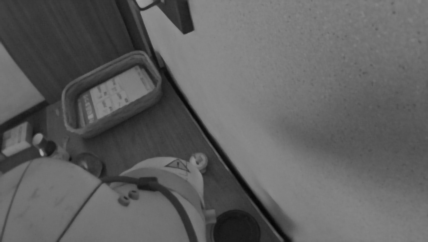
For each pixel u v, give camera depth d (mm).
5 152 1518
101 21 1827
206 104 480
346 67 119
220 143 551
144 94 698
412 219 108
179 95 814
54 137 628
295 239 374
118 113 675
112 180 129
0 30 1354
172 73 716
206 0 242
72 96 715
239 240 323
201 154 507
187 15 304
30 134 1687
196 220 124
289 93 183
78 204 80
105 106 676
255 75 222
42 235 62
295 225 332
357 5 96
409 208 108
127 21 2013
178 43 452
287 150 234
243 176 501
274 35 166
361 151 133
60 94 1946
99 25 1835
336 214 196
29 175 77
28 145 1614
